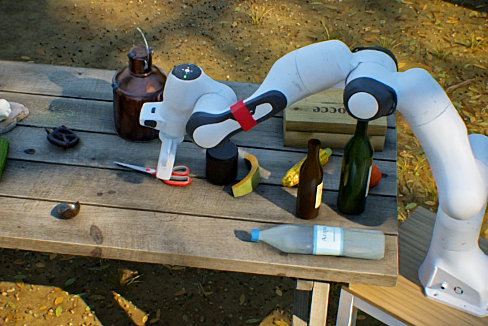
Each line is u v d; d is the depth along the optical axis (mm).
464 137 2596
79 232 2777
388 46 4744
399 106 2571
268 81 2618
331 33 4777
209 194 2902
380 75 2547
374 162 3025
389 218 2859
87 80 3254
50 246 2763
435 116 2559
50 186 2901
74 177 2932
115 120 3053
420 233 3016
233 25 4855
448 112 2571
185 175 2946
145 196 2887
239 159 3012
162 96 2988
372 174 2901
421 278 2875
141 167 2961
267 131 3107
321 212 2867
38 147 3018
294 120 3003
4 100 3048
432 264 2812
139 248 2743
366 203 2899
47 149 3013
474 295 2792
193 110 2715
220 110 2685
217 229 2804
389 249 2774
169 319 3573
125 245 2749
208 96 2715
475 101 4508
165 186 2919
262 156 3025
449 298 2827
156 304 3619
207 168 2911
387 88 2526
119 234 2778
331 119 3012
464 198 2571
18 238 2757
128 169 2966
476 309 2803
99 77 3267
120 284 3673
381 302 2820
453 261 2779
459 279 2787
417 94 2543
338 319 2942
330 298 3669
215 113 2659
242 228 2811
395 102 2540
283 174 2973
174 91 2710
